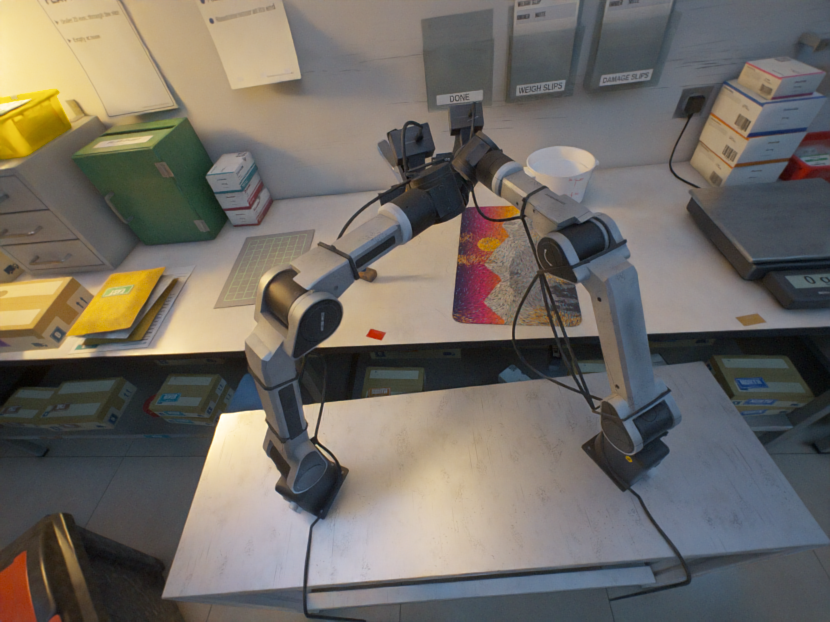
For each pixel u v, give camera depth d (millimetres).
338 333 822
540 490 608
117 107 1042
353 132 1092
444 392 751
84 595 806
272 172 1201
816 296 683
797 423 1052
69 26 920
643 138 1072
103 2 881
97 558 980
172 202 1041
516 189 546
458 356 1356
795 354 1440
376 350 801
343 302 887
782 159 916
